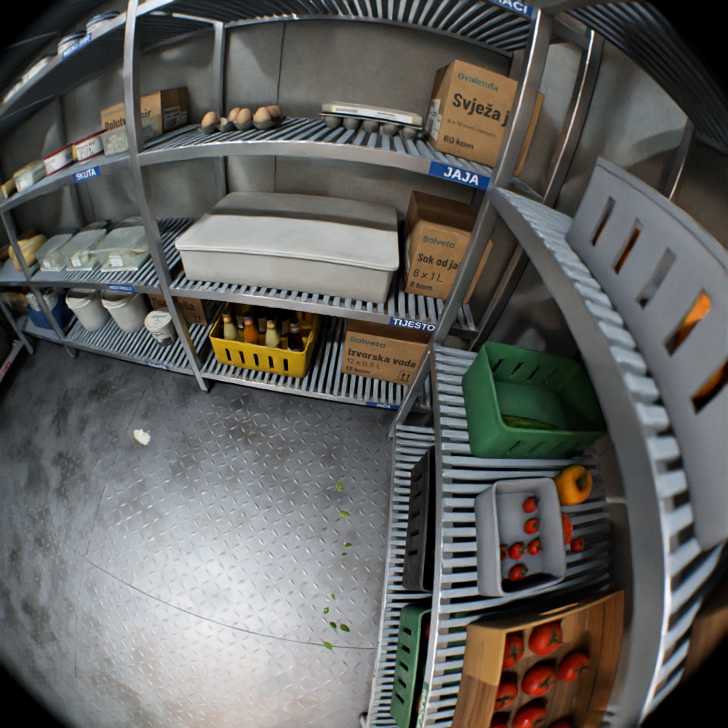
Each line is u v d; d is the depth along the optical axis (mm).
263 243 703
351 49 566
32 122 471
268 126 531
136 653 450
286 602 726
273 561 812
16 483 658
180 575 710
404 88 659
